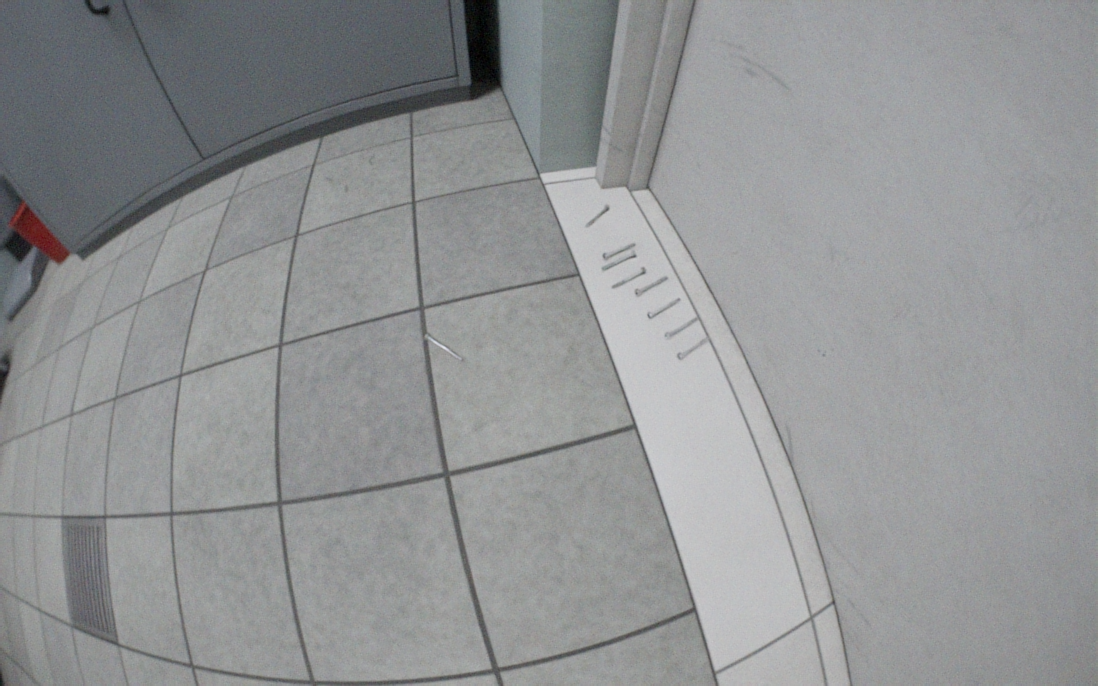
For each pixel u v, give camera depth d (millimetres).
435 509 339
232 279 459
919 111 136
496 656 276
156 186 506
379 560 311
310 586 290
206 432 351
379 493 342
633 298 458
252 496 325
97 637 169
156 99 359
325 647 262
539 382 404
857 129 191
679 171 453
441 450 368
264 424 364
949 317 160
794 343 329
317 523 321
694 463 368
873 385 238
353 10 428
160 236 515
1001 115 80
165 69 326
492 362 413
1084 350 60
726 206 382
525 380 405
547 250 488
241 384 384
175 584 256
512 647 281
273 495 329
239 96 463
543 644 284
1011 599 86
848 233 234
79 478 278
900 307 201
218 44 356
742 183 344
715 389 406
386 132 626
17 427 269
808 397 320
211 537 295
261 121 531
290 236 499
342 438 365
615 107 423
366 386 394
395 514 334
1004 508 113
